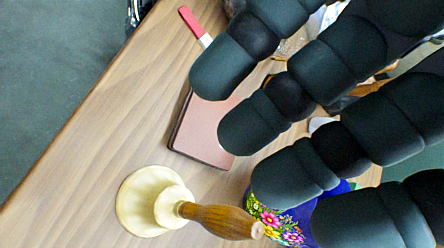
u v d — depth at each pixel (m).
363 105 0.053
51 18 0.926
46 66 0.904
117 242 0.272
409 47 0.053
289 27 0.061
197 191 0.336
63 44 0.942
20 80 0.857
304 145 0.057
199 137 0.323
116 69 0.287
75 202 0.253
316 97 0.061
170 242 0.308
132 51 0.300
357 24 0.056
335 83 0.059
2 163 0.812
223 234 0.186
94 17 1.014
